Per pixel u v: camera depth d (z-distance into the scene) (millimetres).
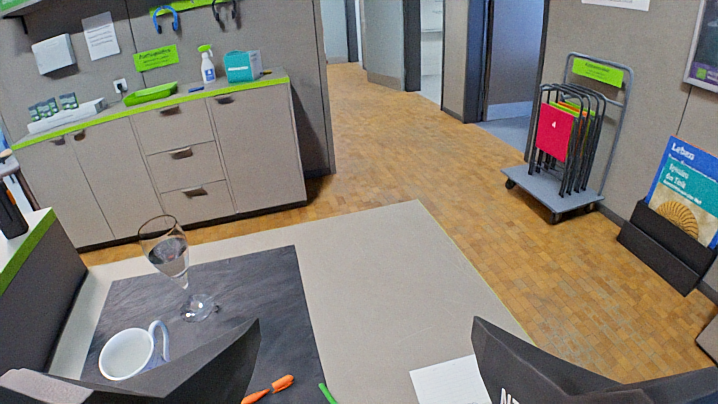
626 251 1657
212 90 1684
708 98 1117
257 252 735
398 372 474
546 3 1968
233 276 671
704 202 1199
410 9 4134
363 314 576
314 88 2277
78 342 513
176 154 1802
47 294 530
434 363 481
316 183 2565
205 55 1813
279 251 734
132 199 1850
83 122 1528
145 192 1856
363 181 2546
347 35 7199
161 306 601
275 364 495
